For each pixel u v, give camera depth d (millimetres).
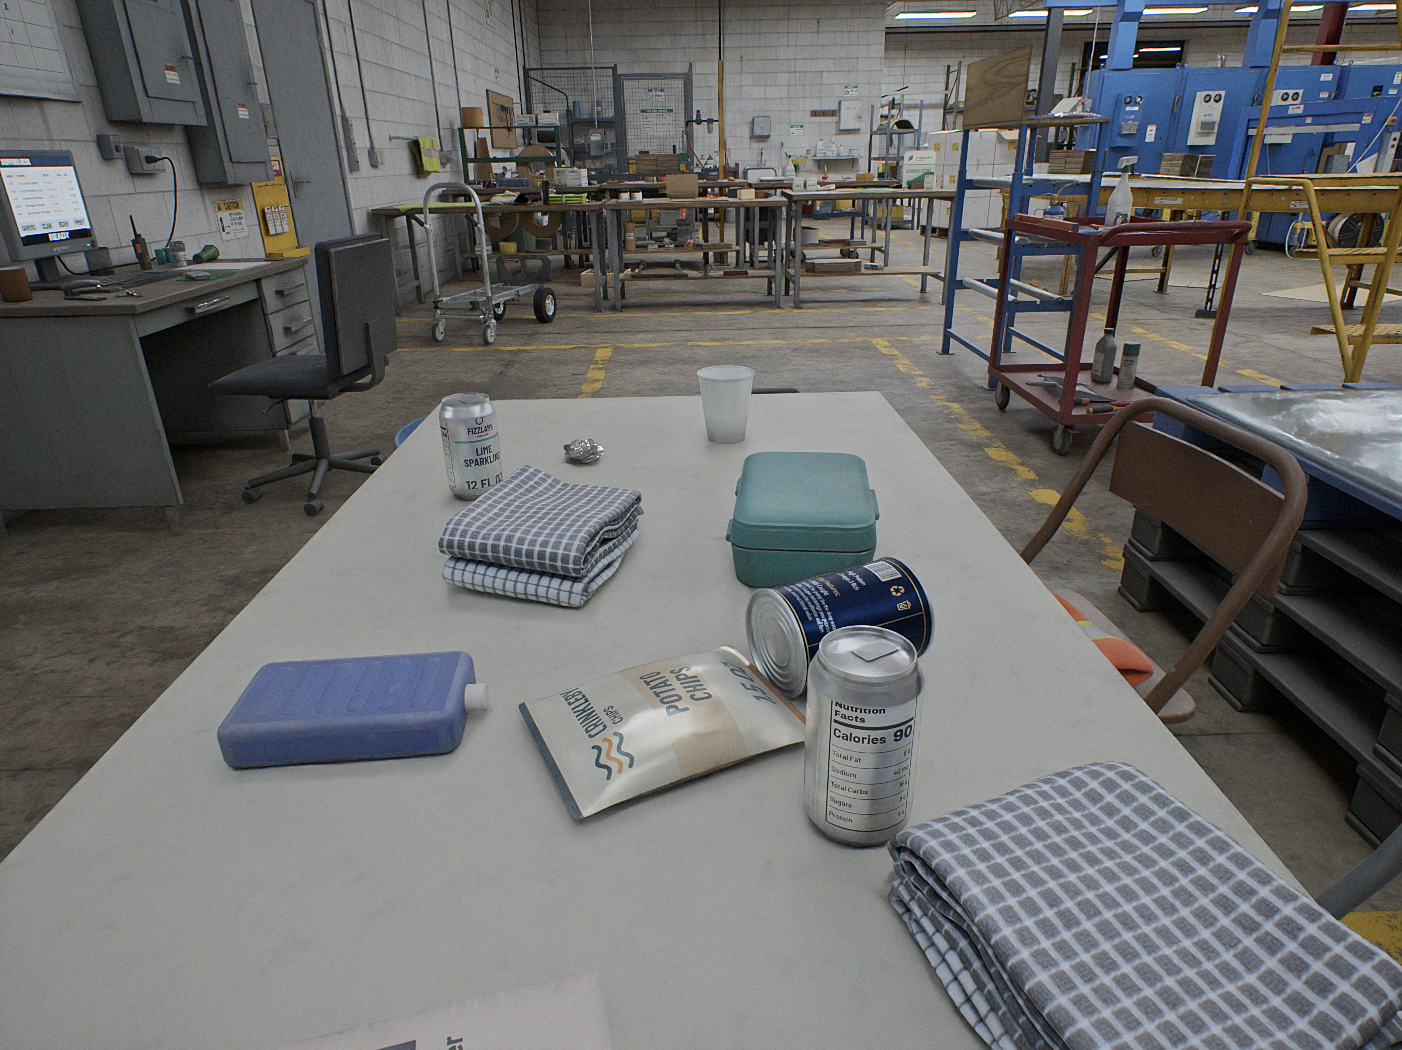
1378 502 1446
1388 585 1457
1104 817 437
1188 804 537
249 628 764
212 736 621
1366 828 1488
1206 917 381
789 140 15445
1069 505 1356
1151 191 6019
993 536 915
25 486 2748
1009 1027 370
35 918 473
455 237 8469
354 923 466
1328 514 1646
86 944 456
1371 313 2831
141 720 640
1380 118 8434
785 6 14615
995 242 4372
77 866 508
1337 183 3121
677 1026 407
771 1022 408
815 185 6675
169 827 536
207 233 4226
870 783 481
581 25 14661
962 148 4667
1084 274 3028
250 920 469
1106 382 3801
